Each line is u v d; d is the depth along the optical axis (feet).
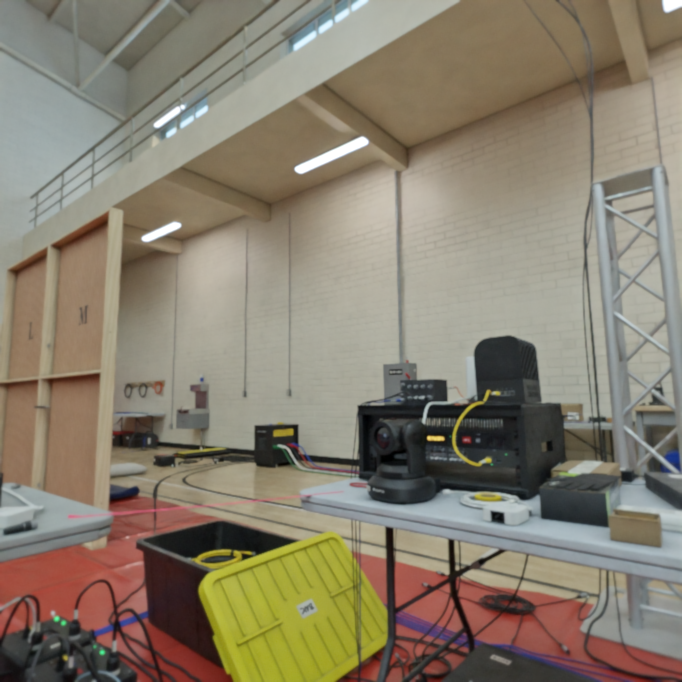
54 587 8.234
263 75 18.318
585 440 16.441
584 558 2.711
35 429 13.122
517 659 4.764
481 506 3.502
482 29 15.220
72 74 39.765
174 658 5.908
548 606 7.234
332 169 24.352
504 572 8.670
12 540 2.941
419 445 3.829
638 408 13.519
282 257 27.513
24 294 15.710
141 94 41.461
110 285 11.111
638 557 2.539
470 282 19.770
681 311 7.135
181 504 14.752
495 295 19.019
